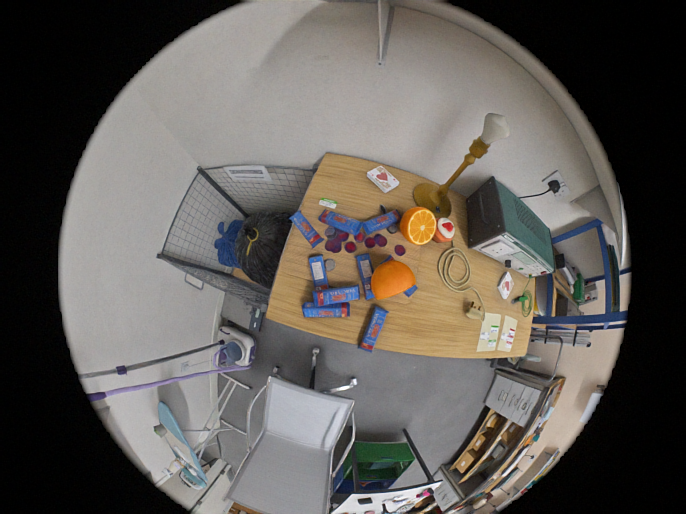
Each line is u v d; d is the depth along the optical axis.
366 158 0.507
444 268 0.426
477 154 0.221
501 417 0.837
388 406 1.133
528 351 1.069
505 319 0.405
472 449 0.763
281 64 0.164
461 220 0.462
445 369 1.195
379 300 0.413
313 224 0.440
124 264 0.279
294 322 0.398
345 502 0.274
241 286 0.812
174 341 0.651
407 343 0.394
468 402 1.108
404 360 1.216
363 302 0.411
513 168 0.263
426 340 0.396
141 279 0.402
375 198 0.463
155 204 0.408
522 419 0.421
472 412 1.072
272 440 0.584
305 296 0.410
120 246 0.241
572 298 0.323
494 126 0.133
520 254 0.323
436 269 0.430
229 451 0.878
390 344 0.393
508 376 0.922
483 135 0.176
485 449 0.724
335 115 0.347
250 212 1.259
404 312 0.408
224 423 0.997
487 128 0.152
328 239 0.422
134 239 0.326
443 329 0.401
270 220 0.692
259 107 0.310
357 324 0.401
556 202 0.214
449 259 0.437
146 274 0.437
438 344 0.393
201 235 0.838
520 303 0.416
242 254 0.663
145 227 0.383
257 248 0.659
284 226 0.717
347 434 1.065
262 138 0.459
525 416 0.412
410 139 0.371
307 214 0.445
